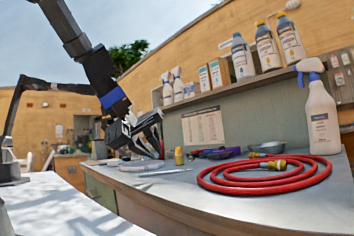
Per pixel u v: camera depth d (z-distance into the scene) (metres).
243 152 0.740
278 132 0.658
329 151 0.356
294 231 0.122
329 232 0.097
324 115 0.371
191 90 0.936
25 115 4.513
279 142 0.621
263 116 0.711
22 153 4.264
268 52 0.602
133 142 0.414
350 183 0.168
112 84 0.368
